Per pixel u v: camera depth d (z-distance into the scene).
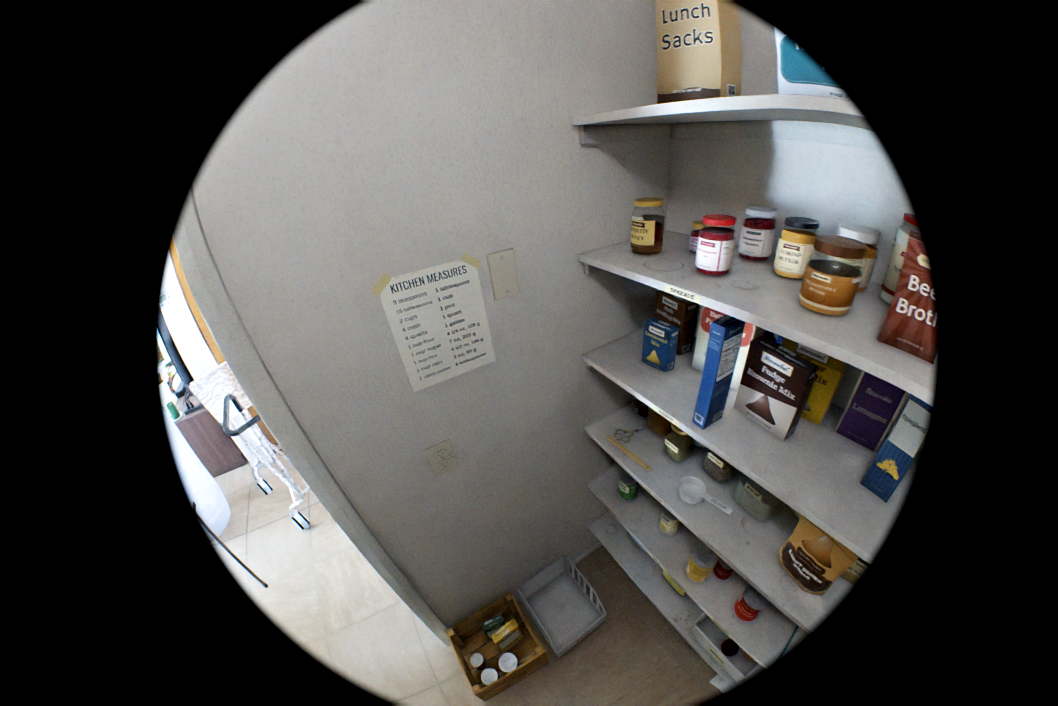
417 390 0.802
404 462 0.864
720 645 1.050
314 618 1.444
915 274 0.363
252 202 0.490
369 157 0.562
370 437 0.783
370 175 0.575
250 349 0.559
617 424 1.225
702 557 0.983
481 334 0.835
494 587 1.363
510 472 1.108
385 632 1.416
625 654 1.297
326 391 0.684
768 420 0.715
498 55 0.598
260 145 0.462
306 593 1.559
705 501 0.930
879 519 0.499
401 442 0.836
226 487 2.175
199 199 0.436
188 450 1.704
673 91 0.581
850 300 0.488
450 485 0.986
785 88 0.422
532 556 1.416
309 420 0.686
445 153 0.628
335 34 0.444
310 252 0.571
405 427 0.825
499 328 0.858
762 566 0.752
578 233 0.873
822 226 0.669
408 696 1.161
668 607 1.209
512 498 1.171
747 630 0.859
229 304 0.514
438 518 1.014
